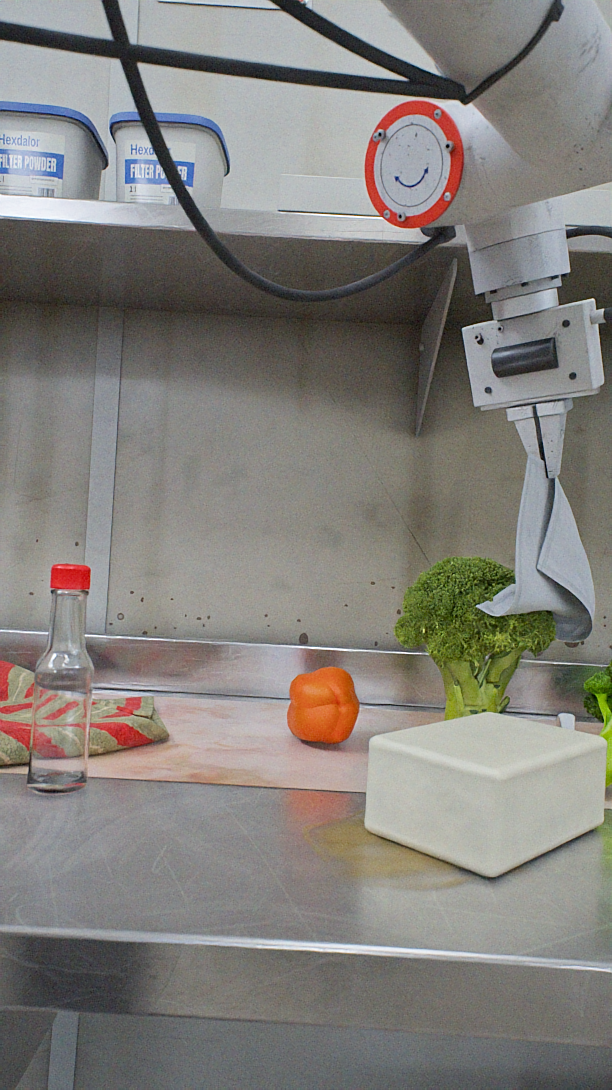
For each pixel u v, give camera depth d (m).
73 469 1.041
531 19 0.402
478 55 0.412
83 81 1.045
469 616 0.691
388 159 0.563
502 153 0.519
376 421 1.040
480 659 0.738
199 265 0.864
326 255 0.813
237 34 1.044
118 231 0.785
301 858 0.493
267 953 0.388
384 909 0.430
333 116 1.043
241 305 0.995
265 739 0.788
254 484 1.040
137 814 0.556
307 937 0.394
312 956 0.388
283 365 1.041
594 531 1.038
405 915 0.424
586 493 1.039
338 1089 1.034
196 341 1.042
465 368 1.040
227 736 0.792
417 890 0.457
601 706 0.700
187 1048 1.035
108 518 1.039
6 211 0.773
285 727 0.847
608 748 0.657
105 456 1.039
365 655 1.014
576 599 0.738
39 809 0.556
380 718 0.923
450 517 1.039
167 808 0.572
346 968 0.388
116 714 0.744
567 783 0.538
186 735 0.787
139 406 1.042
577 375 0.665
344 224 0.771
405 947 0.391
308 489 1.040
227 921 0.406
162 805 0.578
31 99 1.045
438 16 0.388
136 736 0.712
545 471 0.715
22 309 1.043
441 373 1.040
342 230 0.771
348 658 1.014
